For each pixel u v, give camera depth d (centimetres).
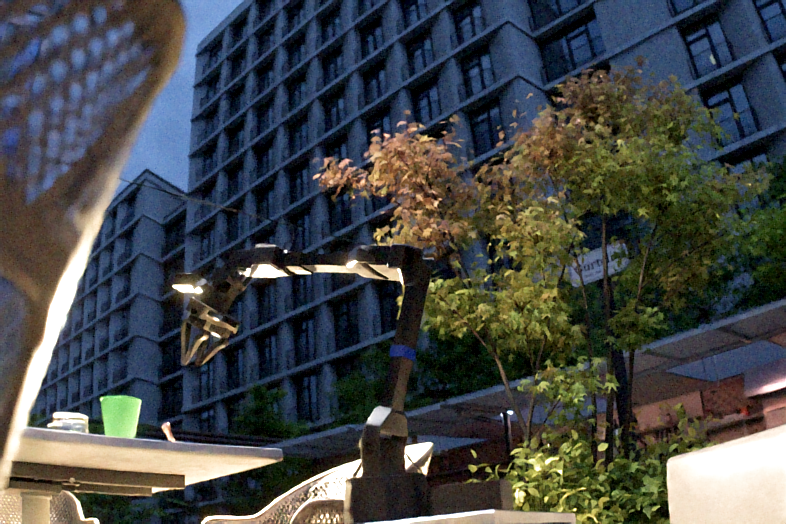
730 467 198.5
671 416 1039.5
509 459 924.3
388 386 117.4
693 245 319.3
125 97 33.4
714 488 201.8
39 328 30.2
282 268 133.8
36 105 26.1
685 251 308.2
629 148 295.1
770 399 933.8
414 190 315.3
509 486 108.5
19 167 25.8
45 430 114.4
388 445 114.8
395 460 115.8
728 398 980.9
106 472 145.4
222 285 137.7
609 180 314.4
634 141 294.5
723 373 929.1
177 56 41.5
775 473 183.9
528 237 278.9
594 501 240.3
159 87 40.7
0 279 55.6
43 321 30.2
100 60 29.8
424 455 175.9
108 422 137.6
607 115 323.0
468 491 104.7
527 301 281.0
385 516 106.1
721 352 758.7
